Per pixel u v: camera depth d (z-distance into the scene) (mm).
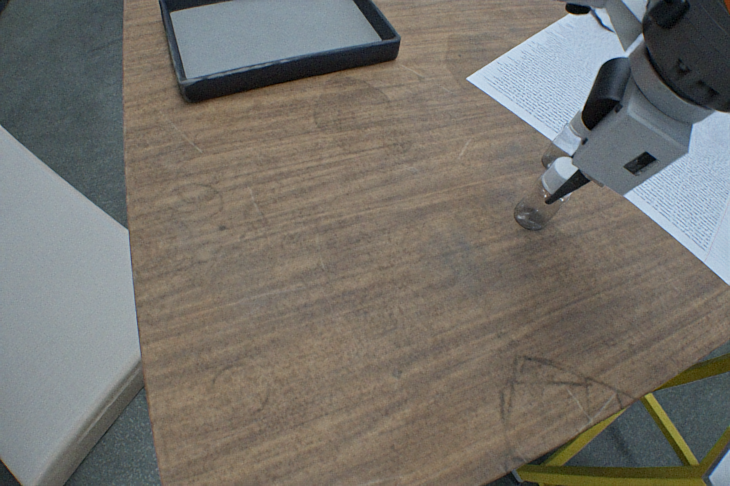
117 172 1402
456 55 576
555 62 602
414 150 472
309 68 499
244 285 365
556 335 376
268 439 304
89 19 1838
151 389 310
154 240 375
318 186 430
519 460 316
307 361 338
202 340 335
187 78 441
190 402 310
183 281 359
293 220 405
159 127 445
